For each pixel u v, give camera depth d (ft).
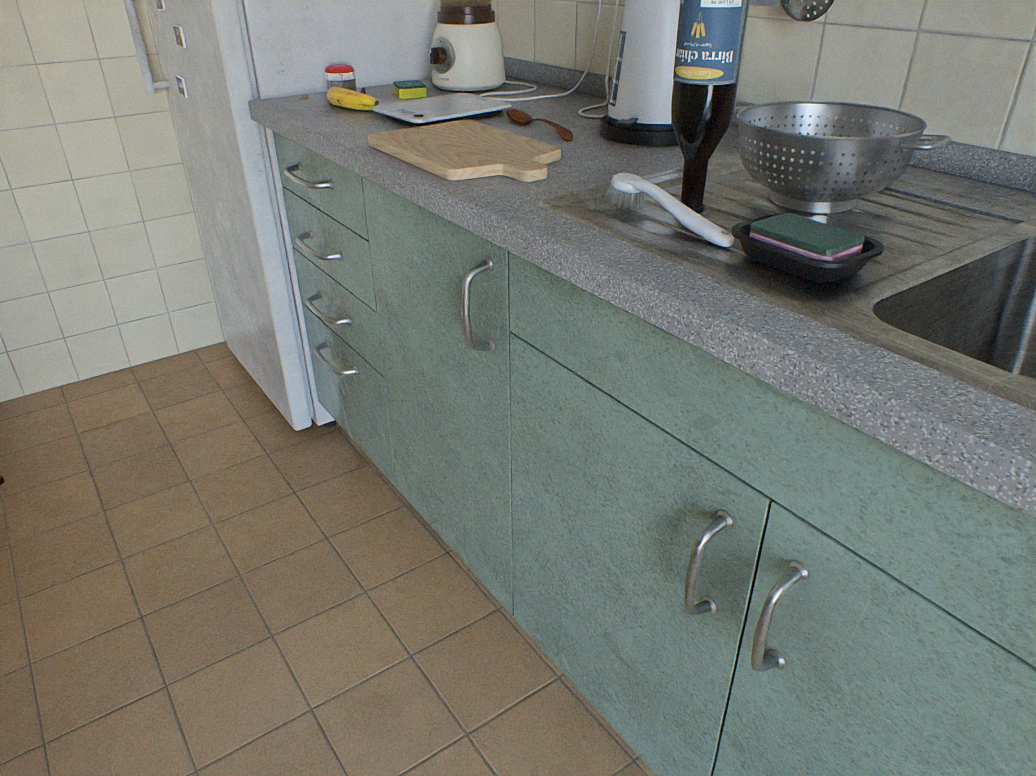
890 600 2.145
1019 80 3.165
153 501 6.014
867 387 1.848
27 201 6.766
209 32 5.091
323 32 5.317
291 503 5.971
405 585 5.202
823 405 1.971
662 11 3.686
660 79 3.812
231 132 5.385
